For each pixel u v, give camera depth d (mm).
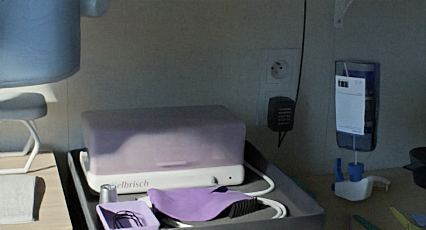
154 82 1263
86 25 1195
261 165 1250
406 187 1355
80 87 1223
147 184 1115
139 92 1259
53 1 862
